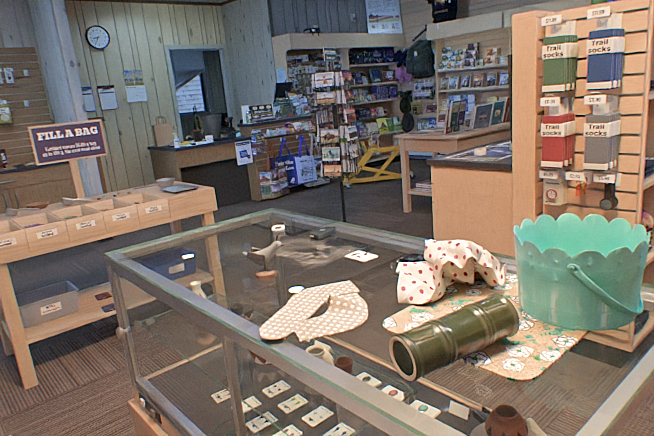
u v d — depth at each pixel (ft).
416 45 25.856
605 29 5.920
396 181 22.451
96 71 22.090
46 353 9.376
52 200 16.638
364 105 27.430
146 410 4.496
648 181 6.746
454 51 23.778
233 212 19.392
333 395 2.156
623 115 6.448
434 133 15.944
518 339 2.315
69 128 9.724
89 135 9.978
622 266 2.229
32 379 8.249
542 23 6.354
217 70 34.491
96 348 9.389
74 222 8.296
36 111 17.208
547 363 2.106
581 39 6.615
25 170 15.973
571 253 2.799
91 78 21.992
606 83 6.032
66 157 9.753
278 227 4.535
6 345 9.384
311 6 24.389
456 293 2.866
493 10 23.116
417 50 25.366
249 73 25.058
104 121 22.572
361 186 22.069
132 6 22.746
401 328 2.520
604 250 2.694
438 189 8.860
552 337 2.304
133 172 23.715
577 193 6.786
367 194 20.354
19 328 8.029
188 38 24.667
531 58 6.935
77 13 21.310
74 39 21.359
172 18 24.019
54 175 16.583
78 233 8.358
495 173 7.943
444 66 23.997
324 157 13.051
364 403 2.001
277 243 3.358
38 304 8.662
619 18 6.190
